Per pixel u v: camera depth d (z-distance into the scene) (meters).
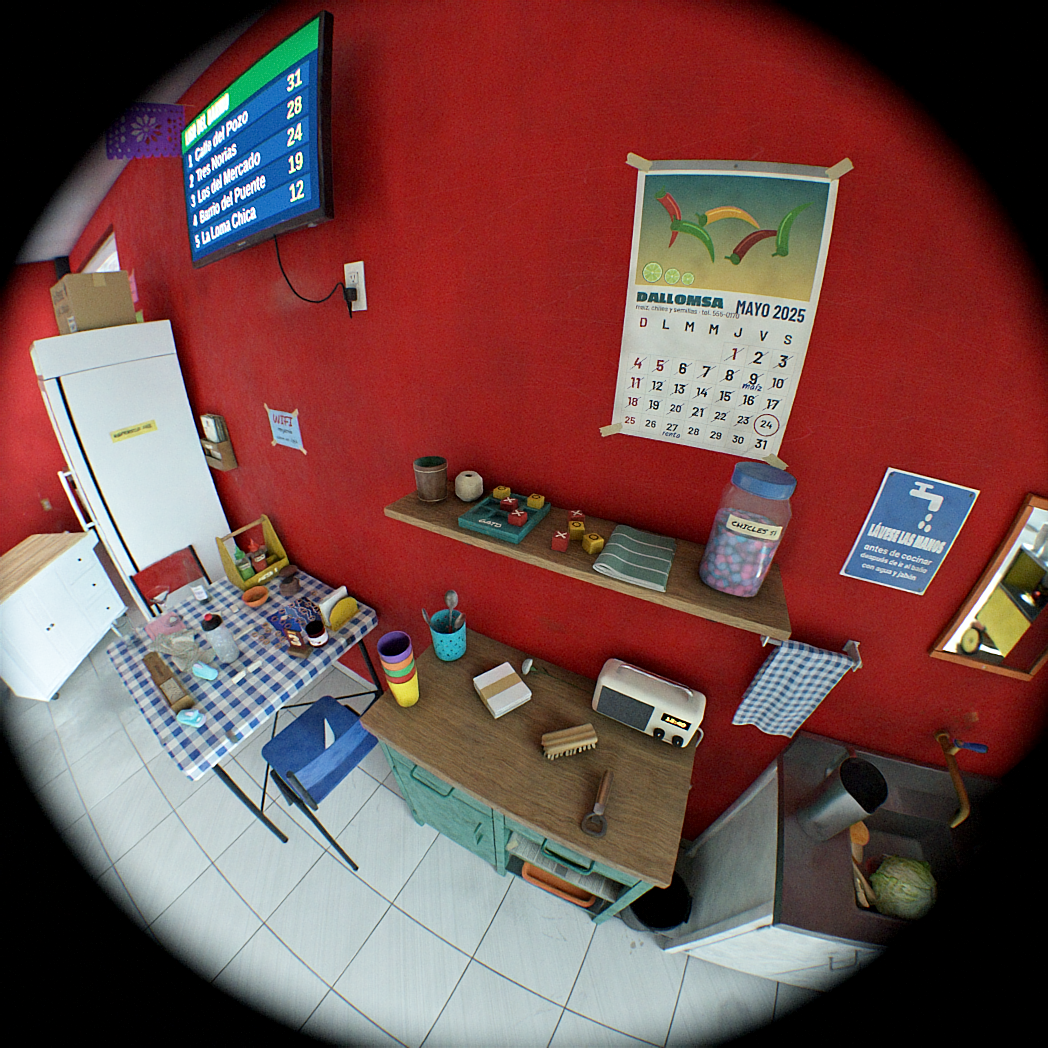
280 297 0.951
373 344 0.866
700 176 0.451
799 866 0.560
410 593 1.241
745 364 0.540
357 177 0.687
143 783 1.186
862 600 0.590
